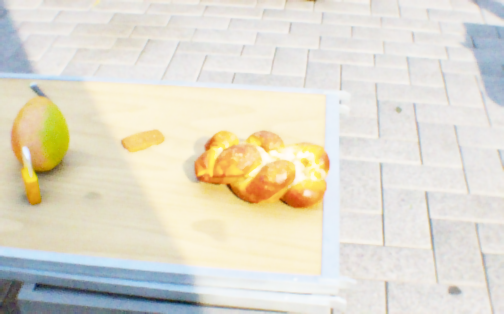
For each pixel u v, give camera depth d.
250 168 1.105
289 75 2.255
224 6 2.714
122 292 0.998
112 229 1.062
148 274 0.990
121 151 1.238
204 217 1.090
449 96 2.156
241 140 1.272
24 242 1.031
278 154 1.129
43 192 1.135
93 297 0.992
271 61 2.327
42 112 1.138
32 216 1.083
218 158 1.118
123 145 1.248
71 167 1.195
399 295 1.442
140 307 0.979
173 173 1.185
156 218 1.086
